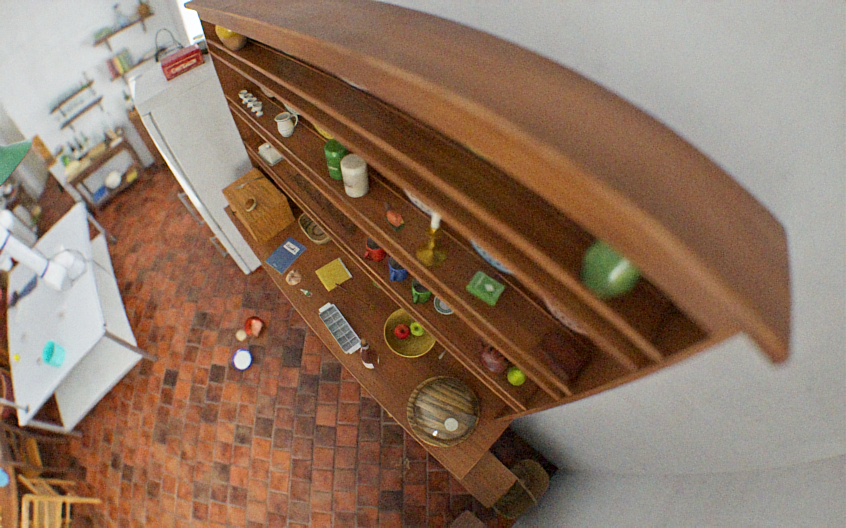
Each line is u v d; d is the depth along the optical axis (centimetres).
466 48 45.4
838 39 11.0
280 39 62.8
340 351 145.5
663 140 36.1
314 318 153.5
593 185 29.5
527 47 49.5
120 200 304.6
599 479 136.9
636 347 48.4
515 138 33.2
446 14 55.7
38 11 104.0
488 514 173.5
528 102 36.5
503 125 33.4
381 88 50.5
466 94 36.2
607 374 58.0
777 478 42.5
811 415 33.8
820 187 23.0
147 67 259.2
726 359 51.6
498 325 84.8
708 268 24.2
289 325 241.1
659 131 37.4
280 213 172.6
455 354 112.6
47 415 153.0
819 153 21.2
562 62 46.8
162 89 117.0
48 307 148.8
